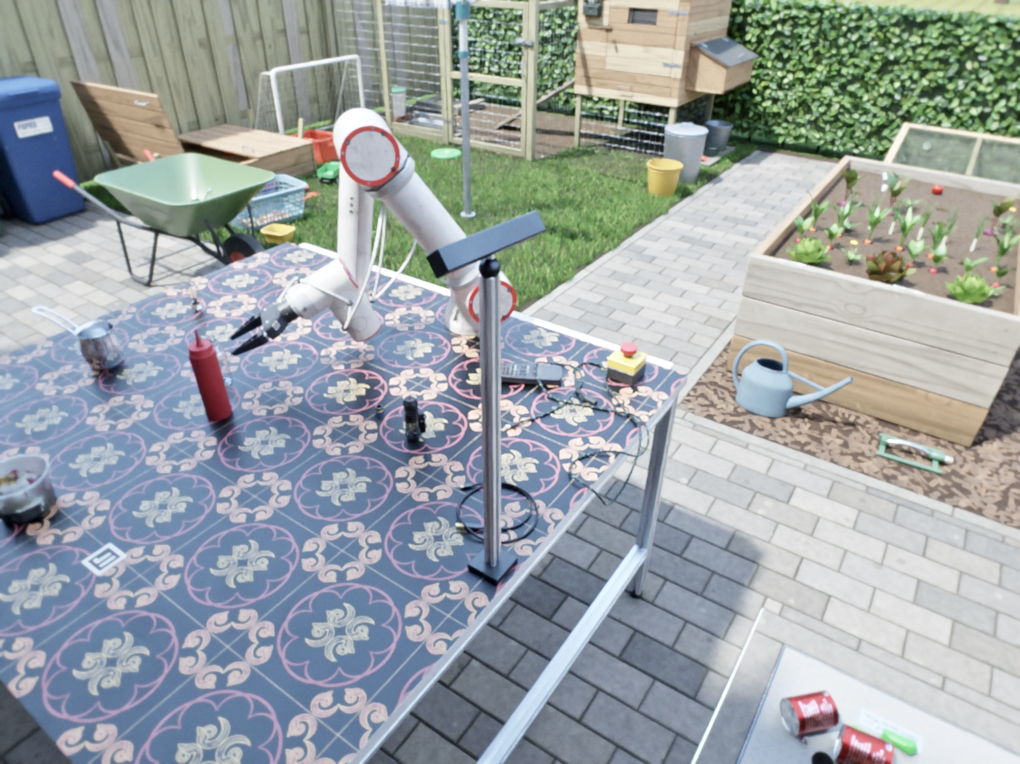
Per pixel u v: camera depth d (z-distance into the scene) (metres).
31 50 4.540
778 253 2.929
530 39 5.322
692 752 1.618
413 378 1.563
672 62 5.387
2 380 1.538
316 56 6.499
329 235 4.377
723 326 3.406
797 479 2.447
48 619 1.000
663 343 3.257
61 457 1.313
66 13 4.638
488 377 0.886
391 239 4.217
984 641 1.876
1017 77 5.065
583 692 1.748
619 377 1.552
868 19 5.430
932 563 2.117
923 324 2.493
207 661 0.948
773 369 2.795
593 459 1.329
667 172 4.933
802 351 2.811
